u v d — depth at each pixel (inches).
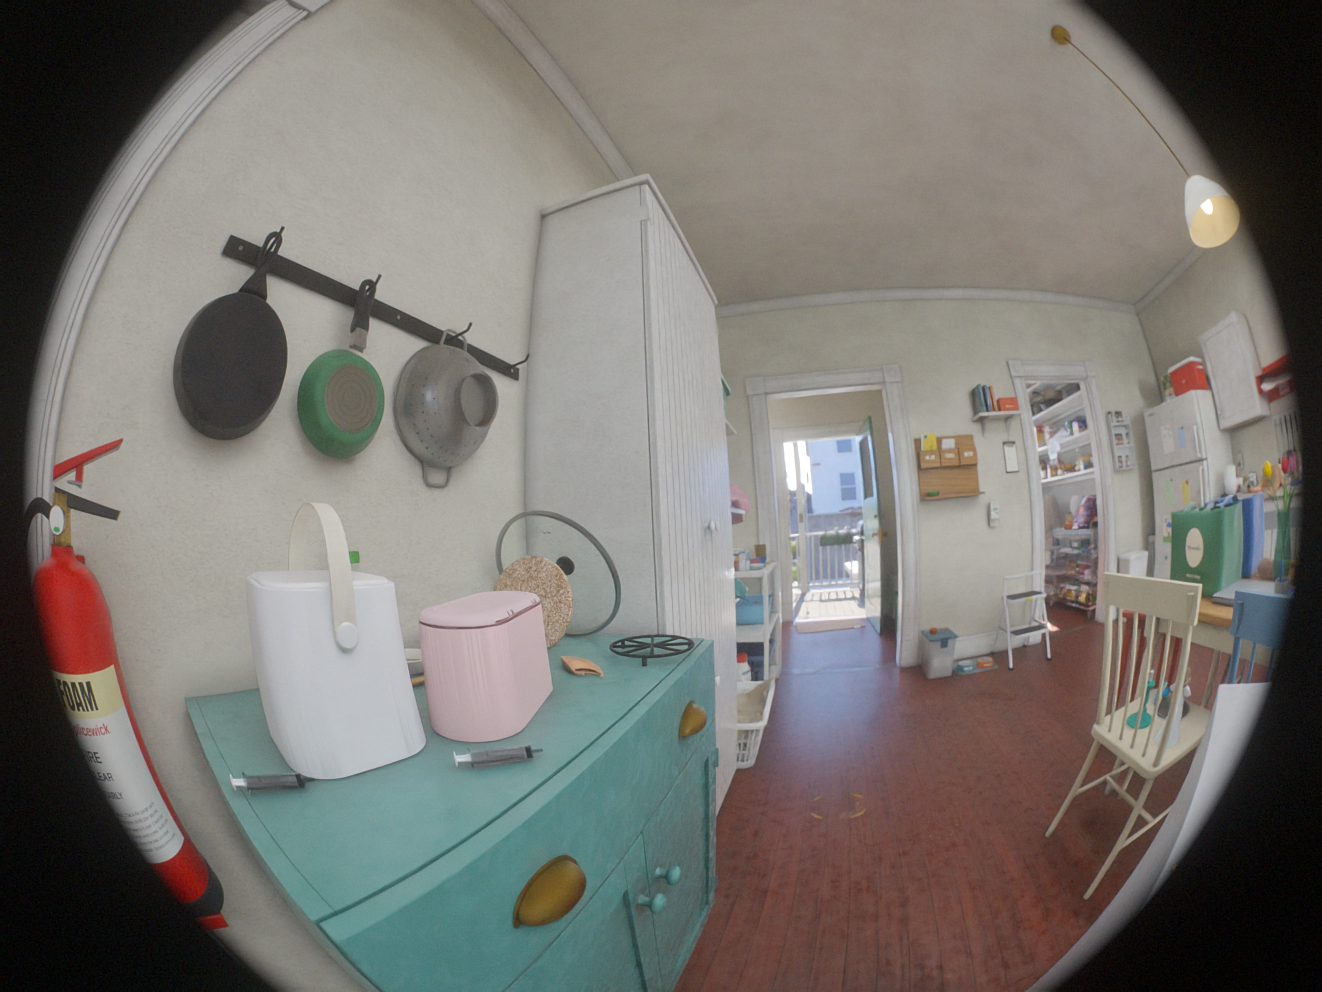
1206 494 36.01
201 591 10.61
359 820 6.75
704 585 46.49
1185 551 18.66
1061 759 33.48
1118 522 77.12
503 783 10.89
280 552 16.10
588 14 29.86
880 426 176.56
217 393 11.21
